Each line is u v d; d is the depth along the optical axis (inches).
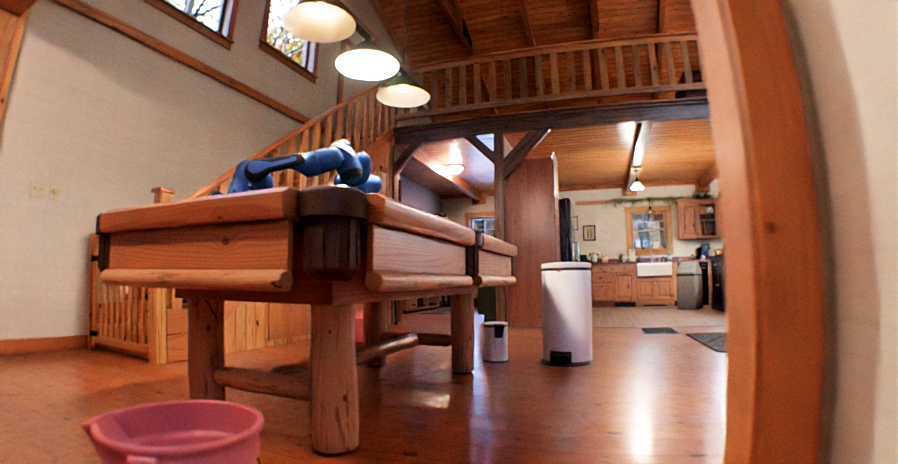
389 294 65.85
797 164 24.02
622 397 78.09
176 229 47.73
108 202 122.24
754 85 25.22
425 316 280.27
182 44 148.84
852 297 21.12
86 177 114.62
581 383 91.11
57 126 104.52
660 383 86.77
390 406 75.73
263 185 70.45
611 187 371.14
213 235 45.55
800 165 23.95
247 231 43.95
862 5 17.08
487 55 227.81
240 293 56.48
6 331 88.40
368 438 59.02
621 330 184.11
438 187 384.87
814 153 24.35
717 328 172.72
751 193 25.45
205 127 162.15
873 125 18.10
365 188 90.43
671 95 354.75
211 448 24.65
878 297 18.40
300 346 144.57
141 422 30.52
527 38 313.03
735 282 28.97
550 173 216.51
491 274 93.57
